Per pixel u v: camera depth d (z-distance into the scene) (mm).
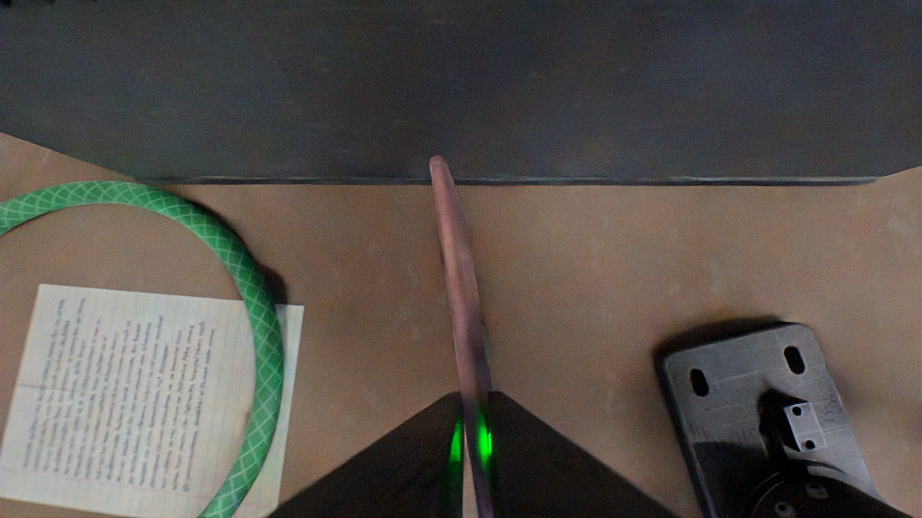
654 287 179
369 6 73
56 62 95
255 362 179
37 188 219
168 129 133
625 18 74
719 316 175
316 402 186
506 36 80
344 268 195
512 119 117
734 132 121
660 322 177
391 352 186
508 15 74
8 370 203
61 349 202
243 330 194
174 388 193
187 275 202
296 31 81
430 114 116
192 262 203
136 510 186
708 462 157
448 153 147
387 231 196
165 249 206
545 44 83
